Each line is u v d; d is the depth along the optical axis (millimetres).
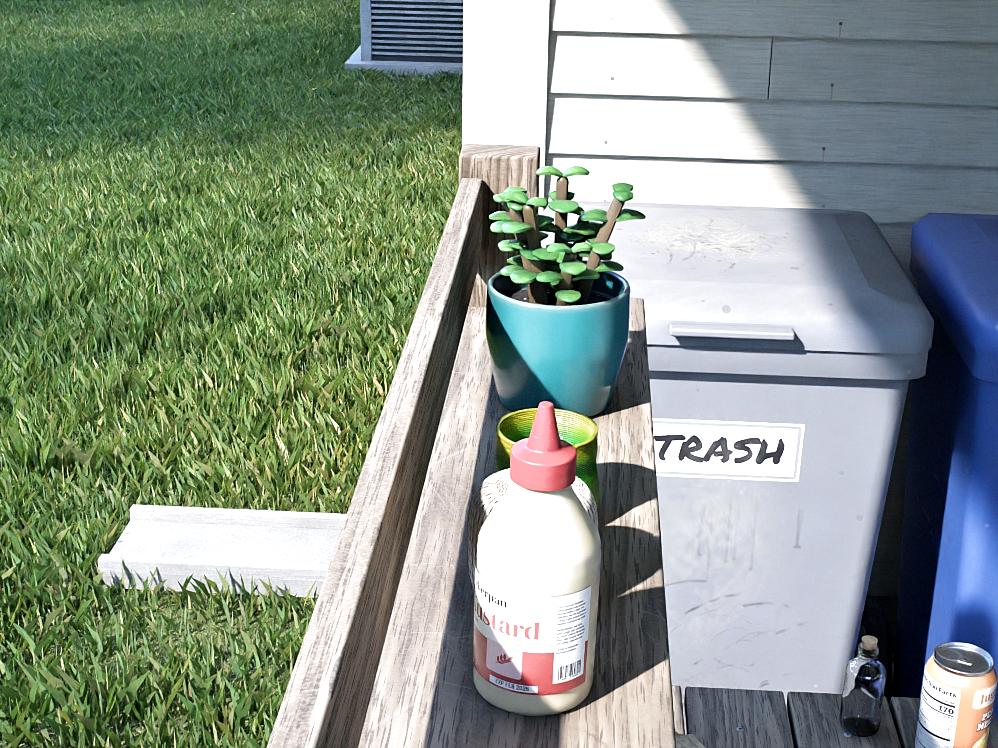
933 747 1449
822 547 2432
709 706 1574
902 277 2400
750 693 1597
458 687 827
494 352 1159
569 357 1128
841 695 1596
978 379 2326
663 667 849
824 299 2281
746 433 2352
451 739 783
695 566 2462
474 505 891
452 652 859
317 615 661
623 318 1147
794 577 2459
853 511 2400
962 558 2450
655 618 897
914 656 2834
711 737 1524
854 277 2359
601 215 1144
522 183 1359
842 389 2310
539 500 769
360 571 698
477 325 1357
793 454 2363
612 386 1170
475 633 806
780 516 2412
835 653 2517
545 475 761
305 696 604
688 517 2424
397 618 892
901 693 2964
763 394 2322
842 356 2267
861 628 3075
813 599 2475
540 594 770
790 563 2448
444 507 1026
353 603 671
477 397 1203
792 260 2434
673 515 2424
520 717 802
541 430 764
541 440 765
